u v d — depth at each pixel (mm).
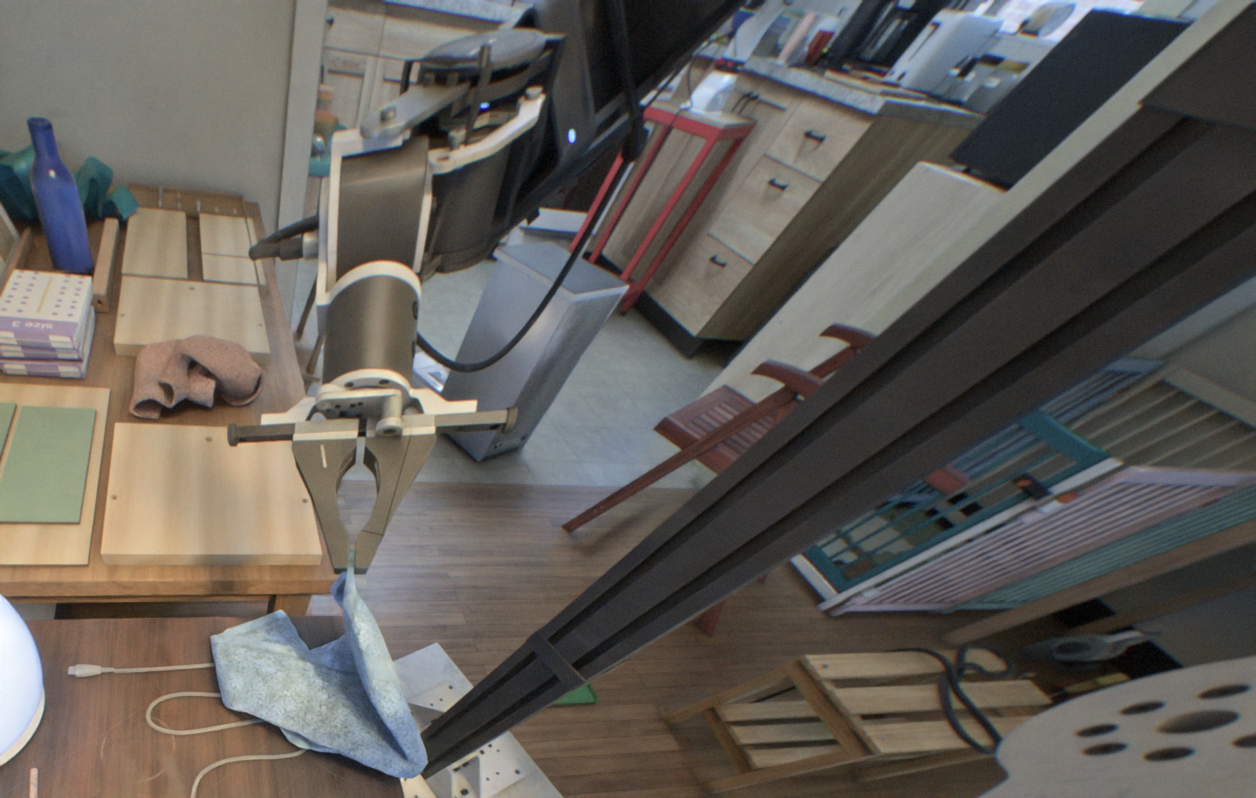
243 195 971
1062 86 1166
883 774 1221
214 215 861
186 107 857
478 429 247
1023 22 1602
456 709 505
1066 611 1706
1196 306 137
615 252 2888
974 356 162
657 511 1812
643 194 2693
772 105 2086
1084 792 112
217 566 443
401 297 221
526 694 407
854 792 1256
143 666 379
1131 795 105
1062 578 1524
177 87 836
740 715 1153
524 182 269
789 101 2021
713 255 2344
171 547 429
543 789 652
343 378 233
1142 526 1279
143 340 610
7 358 553
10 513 439
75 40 781
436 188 245
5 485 458
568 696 1317
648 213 2675
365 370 227
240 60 815
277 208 994
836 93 1858
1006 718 954
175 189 923
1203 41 928
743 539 236
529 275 1415
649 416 2188
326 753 357
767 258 2156
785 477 215
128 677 373
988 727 927
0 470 473
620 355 2492
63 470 477
